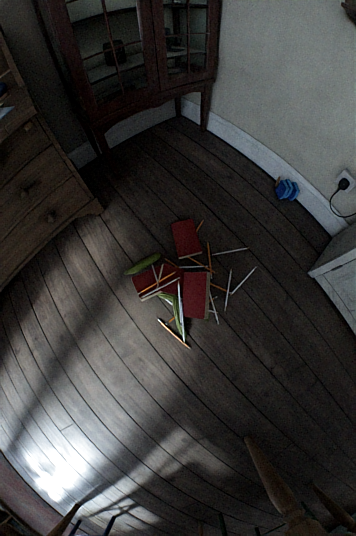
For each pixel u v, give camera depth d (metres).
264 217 0.951
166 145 1.128
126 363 0.739
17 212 0.571
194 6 0.348
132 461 0.567
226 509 0.421
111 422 0.642
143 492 0.484
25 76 0.380
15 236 0.636
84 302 0.822
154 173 1.048
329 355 0.720
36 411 0.619
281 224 0.939
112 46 0.368
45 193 0.625
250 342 0.764
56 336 0.767
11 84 0.293
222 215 0.954
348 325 0.760
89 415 0.646
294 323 0.782
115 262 0.882
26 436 0.540
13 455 0.444
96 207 0.912
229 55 0.599
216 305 0.818
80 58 0.344
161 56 0.513
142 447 0.601
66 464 0.511
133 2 0.301
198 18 0.458
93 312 0.808
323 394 0.655
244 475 0.526
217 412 0.666
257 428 0.627
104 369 0.728
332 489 0.352
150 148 1.122
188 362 0.743
